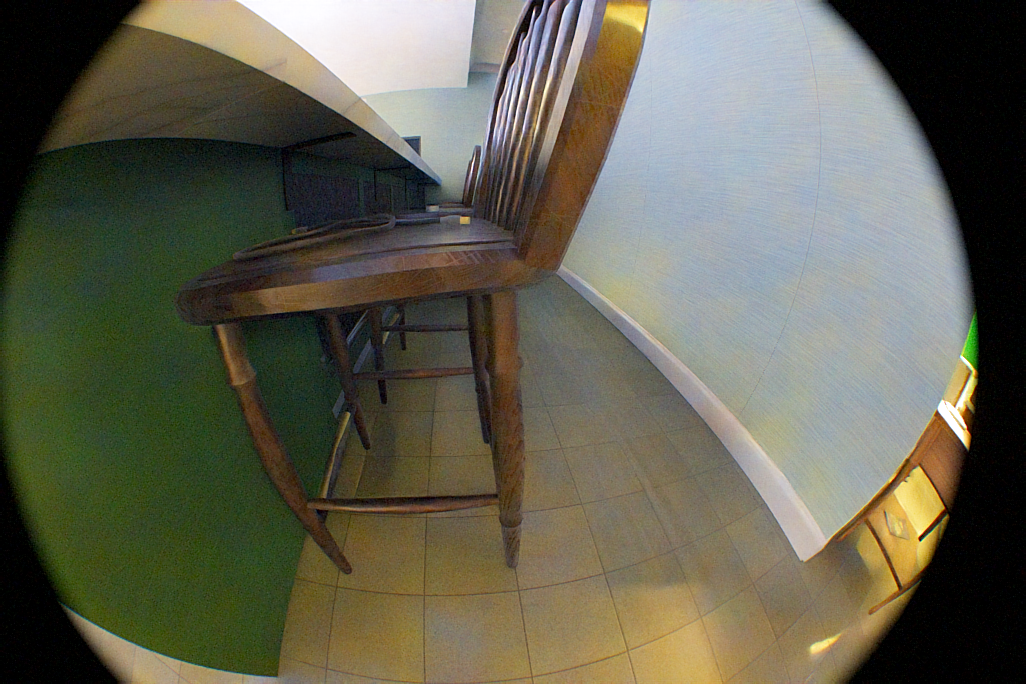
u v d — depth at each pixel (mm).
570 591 450
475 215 474
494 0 988
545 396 1037
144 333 186
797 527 375
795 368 497
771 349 590
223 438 332
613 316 1619
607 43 82
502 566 512
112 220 105
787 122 311
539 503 656
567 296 2033
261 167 382
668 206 1013
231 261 228
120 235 124
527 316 1680
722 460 708
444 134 2648
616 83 101
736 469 665
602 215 1642
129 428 150
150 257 182
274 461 280
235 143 286
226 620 186
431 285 180
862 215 197
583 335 1481
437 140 2680
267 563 352
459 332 1479
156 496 168
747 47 266
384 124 570
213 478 288
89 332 97
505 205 308
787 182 411
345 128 414
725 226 720
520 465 326
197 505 238
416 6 831
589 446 821
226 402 351
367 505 348
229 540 280
